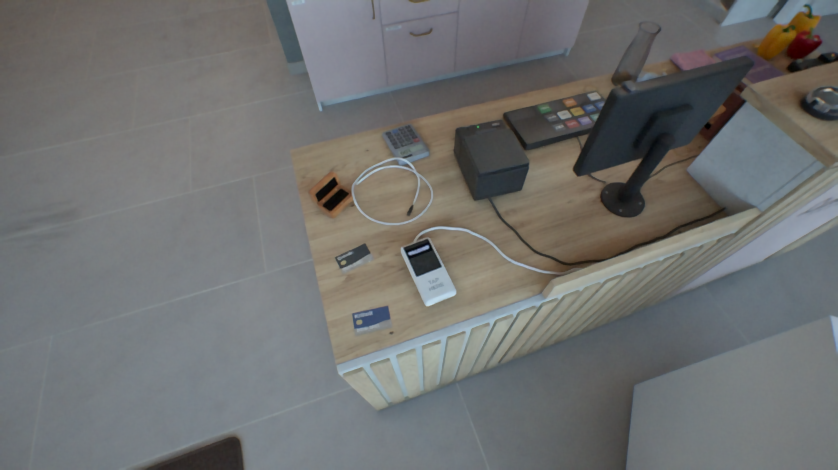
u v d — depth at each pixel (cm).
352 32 198.9
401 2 194.7
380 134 118.5
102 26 284.9
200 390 148.1
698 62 137.2
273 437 139.6
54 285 171.6
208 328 161.5
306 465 134.9
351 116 232.4
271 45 272.3
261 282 173.2
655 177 109.9
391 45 212.7
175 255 180.3
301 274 175.5
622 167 111.9
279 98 241.2
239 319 163.8
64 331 160.3
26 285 171.5
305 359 155.0
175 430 140.6
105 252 180.9
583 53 269.0
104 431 140.2
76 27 284.0
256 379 150.6
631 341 159.5
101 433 139.8
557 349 157.7
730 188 100.0
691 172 109.9
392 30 205.6
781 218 103.4
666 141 84.6
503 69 258.2
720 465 91.3
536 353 156.8
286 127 227.1
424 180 108.8
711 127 115.4
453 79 252.0
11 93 243.0
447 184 108.0
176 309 165.9
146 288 171.1
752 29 287.2
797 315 165.7
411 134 116.1
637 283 110.1
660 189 107.5
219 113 233.6
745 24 290.9
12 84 247.9
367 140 117.1
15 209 194.1
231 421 142.4
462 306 88.7
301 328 161.9
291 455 136.6
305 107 236.7
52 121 229.2
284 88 246.5
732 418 92.5
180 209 194.7
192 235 186.4
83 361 153.7
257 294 170.0
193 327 161.7
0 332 159.8
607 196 104.9
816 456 69.2
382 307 88.3
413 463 135.5
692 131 93.8
